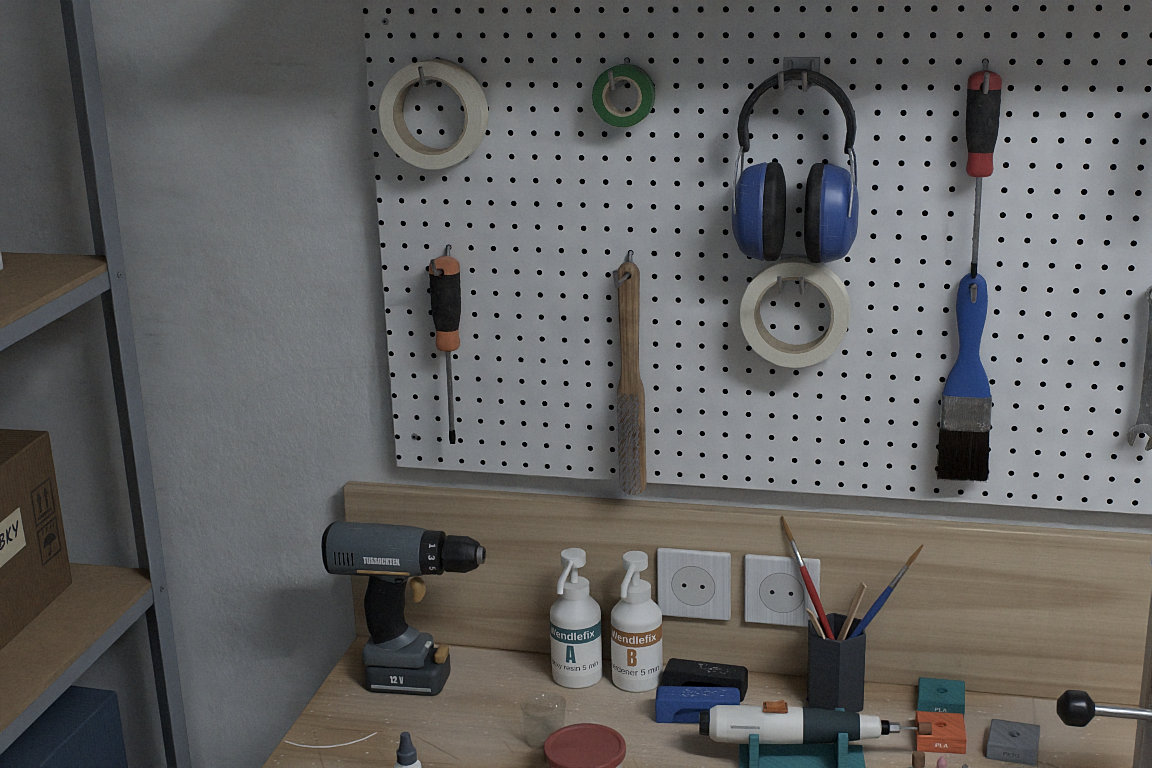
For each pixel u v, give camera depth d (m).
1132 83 1.502
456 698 1.779
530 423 1.770
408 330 1.765
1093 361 1.601
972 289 1.511
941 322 1.623
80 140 1.757
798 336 1.663
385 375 1.818
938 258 1.601
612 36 1.600
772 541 1.751
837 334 1.614
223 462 1.908
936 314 1.622
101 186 1.742
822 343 1.620
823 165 1.552
